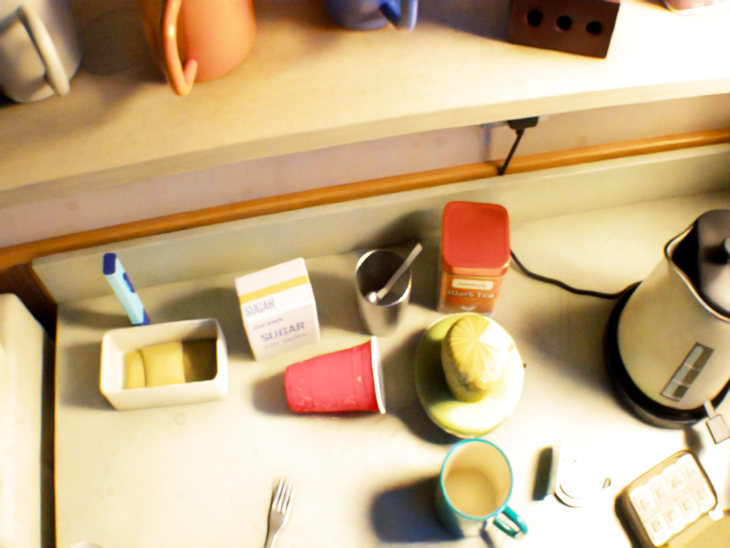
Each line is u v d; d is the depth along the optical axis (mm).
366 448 861
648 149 938
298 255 959
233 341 920
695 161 950
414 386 895
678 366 785
